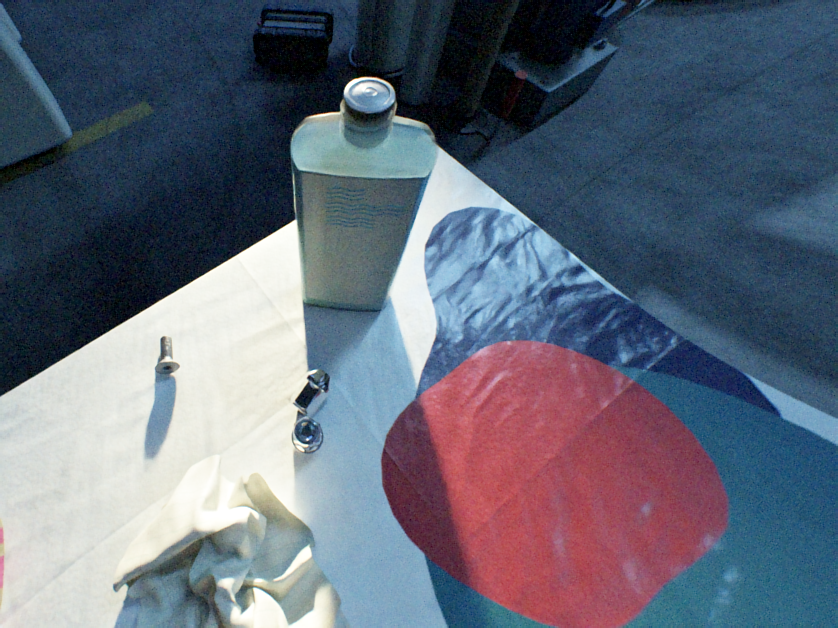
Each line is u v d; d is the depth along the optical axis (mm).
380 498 306
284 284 392
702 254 1115
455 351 356
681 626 278
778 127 1293
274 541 290
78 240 1207
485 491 306
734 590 286
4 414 344
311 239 288
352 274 319
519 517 297
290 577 265
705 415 328
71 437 334
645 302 1056
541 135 1338
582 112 1380
